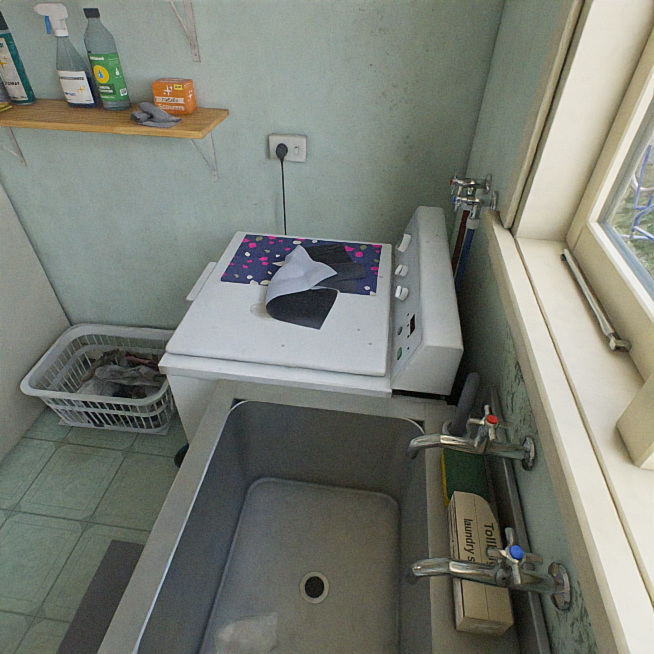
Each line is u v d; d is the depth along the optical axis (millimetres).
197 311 1055
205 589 793
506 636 579
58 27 1202
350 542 935
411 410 866
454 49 1176
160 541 665
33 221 1732
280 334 996
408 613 749
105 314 2017
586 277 708
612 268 633
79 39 1285
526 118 822
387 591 864
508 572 482
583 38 615
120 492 1670
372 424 876
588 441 474
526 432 665
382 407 870
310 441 937
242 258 1236
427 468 768
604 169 685
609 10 592
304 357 941
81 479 1708
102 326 1998
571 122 685
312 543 932
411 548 801
